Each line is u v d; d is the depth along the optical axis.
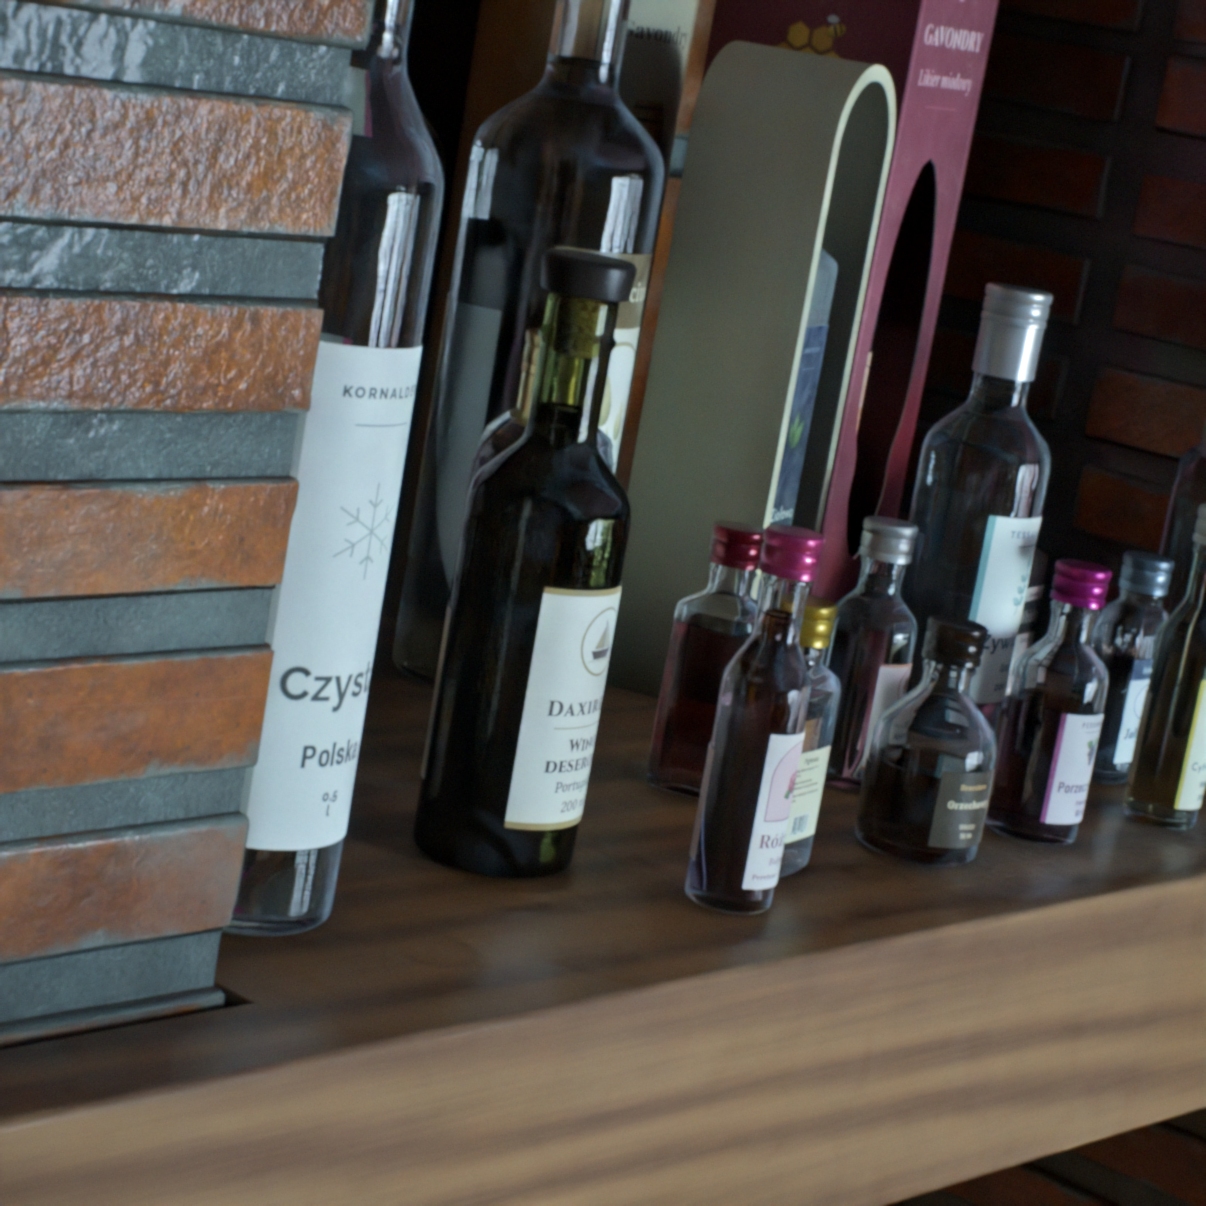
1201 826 1.190
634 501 1.241
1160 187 1.394
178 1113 0.756
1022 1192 1.466
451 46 1.335
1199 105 1.377
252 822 0.860
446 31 1.331
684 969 0.908
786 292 1.202
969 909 1.022
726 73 1.210
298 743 0.858
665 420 1.231
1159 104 1.391
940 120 1.329
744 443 1.217
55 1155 0.729
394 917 0.910
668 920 0.953
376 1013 0.827
